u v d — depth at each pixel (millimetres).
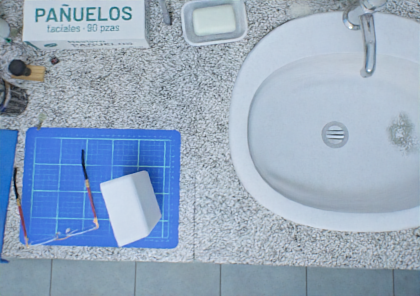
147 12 876
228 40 875
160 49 902
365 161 993
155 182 868
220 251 852
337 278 1623
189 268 1641
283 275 1629
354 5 827
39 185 873
